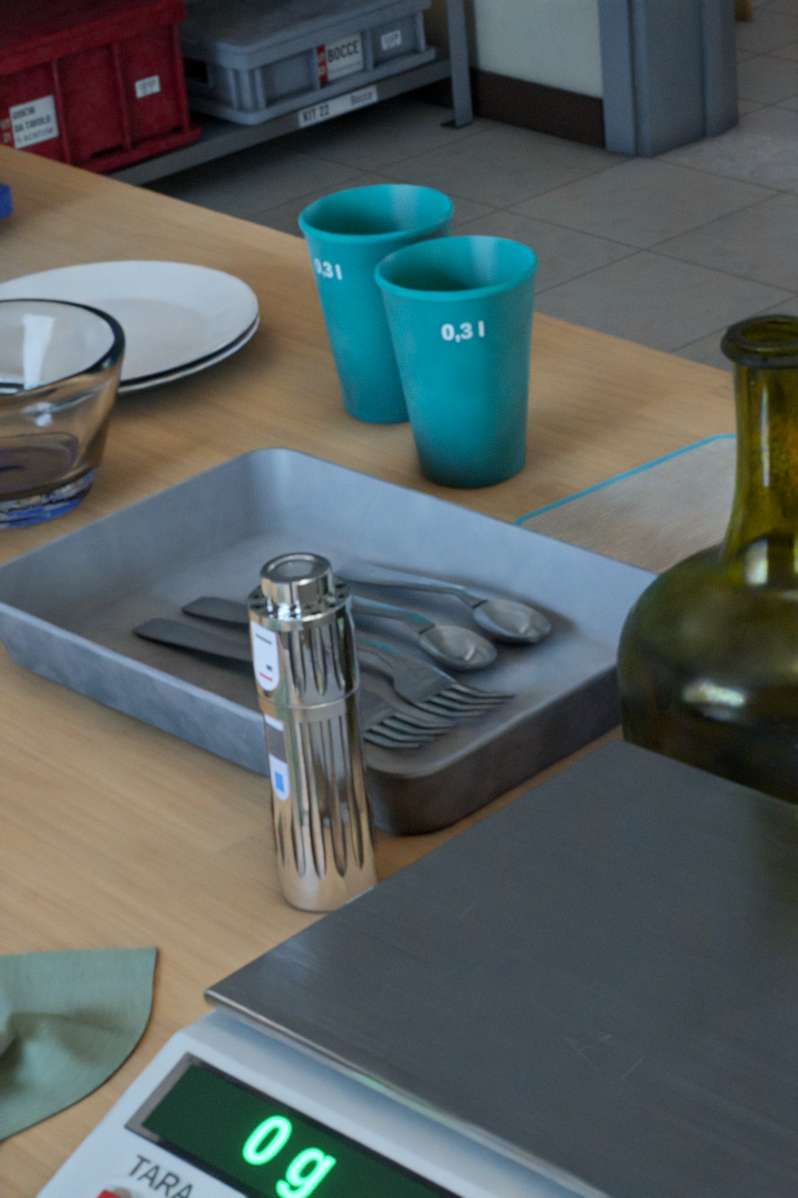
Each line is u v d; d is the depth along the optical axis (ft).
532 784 4.225
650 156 15.699
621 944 3.408
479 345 4.969
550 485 5.102
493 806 4.180
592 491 5.047
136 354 5.688
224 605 4.733
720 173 15.396
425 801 4.072
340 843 3.932
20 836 4.216
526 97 16.194
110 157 14.908
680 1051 3.217
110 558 4.825
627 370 5.518
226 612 4.705
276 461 5.008
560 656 4.527
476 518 4.720
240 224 6.401
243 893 4.034
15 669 4.667
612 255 14.481
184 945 3.933
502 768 4.158
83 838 4.197
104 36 14.669
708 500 4.978
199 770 4.339
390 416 5.377
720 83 15.821
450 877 3.565
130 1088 3.372
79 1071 3.674
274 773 3.920
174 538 4.906
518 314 4.985
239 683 4.536
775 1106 3.118
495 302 4.939
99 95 14.807
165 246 6.318
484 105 16.472
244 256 6.224
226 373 5.667
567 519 4.959
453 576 4.766
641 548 4.840
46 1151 3.563
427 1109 3.174
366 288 5.241
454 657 4.536
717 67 15.771
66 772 4.366
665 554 4.814
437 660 4.489
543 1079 3.194
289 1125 3.244
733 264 14.239
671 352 13.346
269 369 5.667
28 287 5.968
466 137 16.256
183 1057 3.367
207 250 6.275
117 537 4.834
